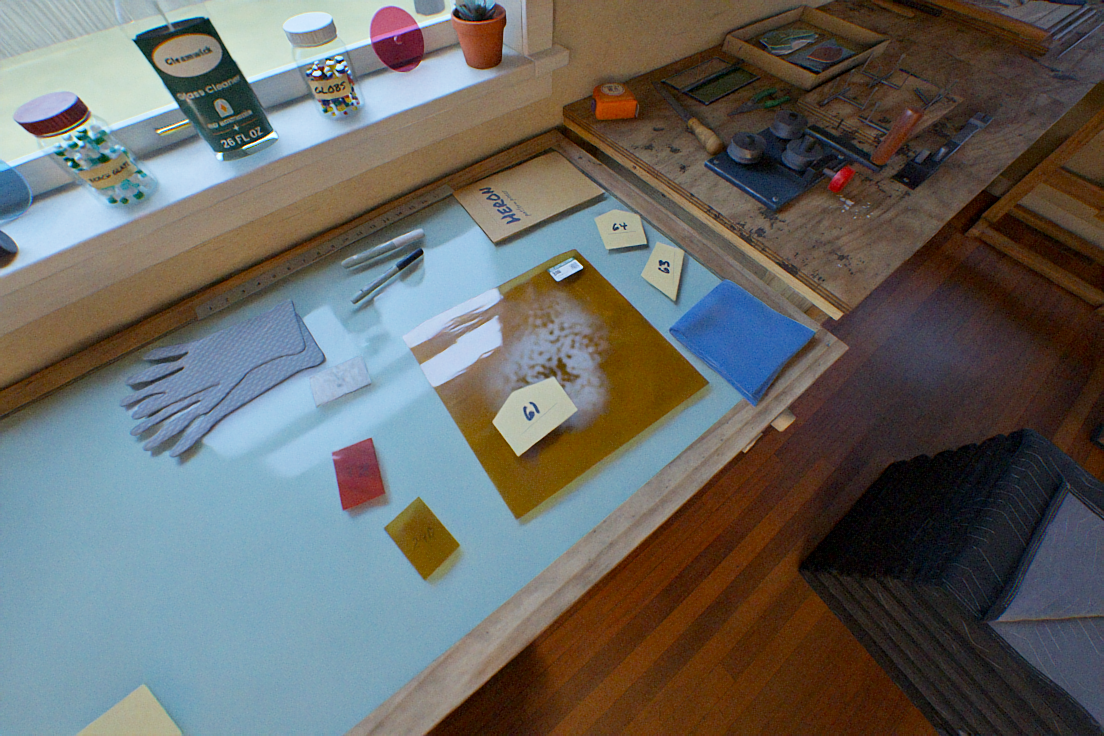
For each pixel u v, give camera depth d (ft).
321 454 1.597
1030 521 2.636
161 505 1.494
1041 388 4.841
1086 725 2.139
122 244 1.627
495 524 1.468
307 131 1.886
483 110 2.326
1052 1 3.657
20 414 1.681
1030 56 3.201
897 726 3.254
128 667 1.240
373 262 2.108
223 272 2.095
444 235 2.204
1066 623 2.363
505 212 2.241
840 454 4.439
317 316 1.936
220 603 1.335
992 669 2.463
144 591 1.349
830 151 2.395
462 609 1.333
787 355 1.761
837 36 3.285
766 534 4.033
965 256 5.971
